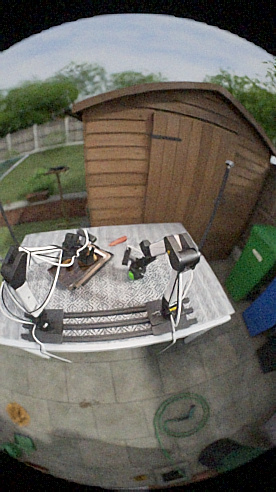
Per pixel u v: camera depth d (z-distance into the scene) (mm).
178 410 794
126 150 1011
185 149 1029
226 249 2114
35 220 2808
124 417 750
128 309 757
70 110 701
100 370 1101
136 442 522
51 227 2673
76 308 759
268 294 1111
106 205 1330
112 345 633
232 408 685
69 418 657
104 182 1173
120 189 1247
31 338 558
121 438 556
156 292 870
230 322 1479
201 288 897
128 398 907
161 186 1260
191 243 504
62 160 5278
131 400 893
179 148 1021
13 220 2650
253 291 1530
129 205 1370
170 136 941
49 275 901
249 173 1231
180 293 461
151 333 661
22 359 1006
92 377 1037
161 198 1347
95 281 902
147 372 1114
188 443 456
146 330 671
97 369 1105
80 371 1065
